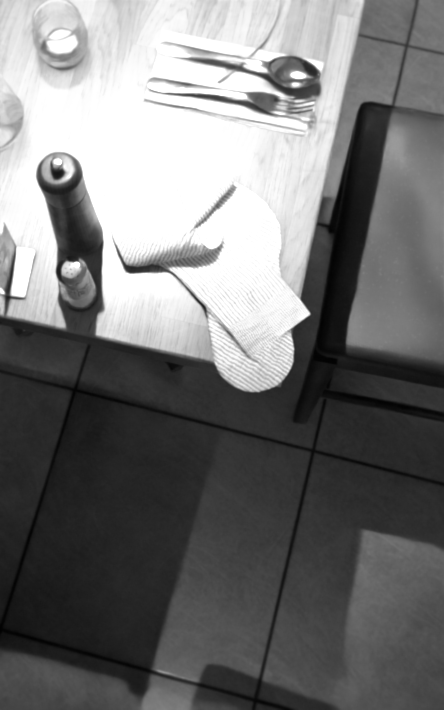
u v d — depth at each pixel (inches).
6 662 65.79
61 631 66.37
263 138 44.45
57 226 40.06
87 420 70.78
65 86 45.33
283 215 43.29
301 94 44.94
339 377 71.63
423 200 56.11
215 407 71.01
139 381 71.63
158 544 68.09
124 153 44.27
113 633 66.31
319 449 70.03
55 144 44.43
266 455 69.93
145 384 71.56
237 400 71.15
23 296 42.06
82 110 44.95
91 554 67.91
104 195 43.48
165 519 68.60
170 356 41.67
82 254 42.31
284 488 69.21
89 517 68.68
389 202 56.00
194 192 43.08
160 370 71.87
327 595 66.97
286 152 44.23
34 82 45.41
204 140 44.44
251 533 68.28
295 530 68.37
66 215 38.77
